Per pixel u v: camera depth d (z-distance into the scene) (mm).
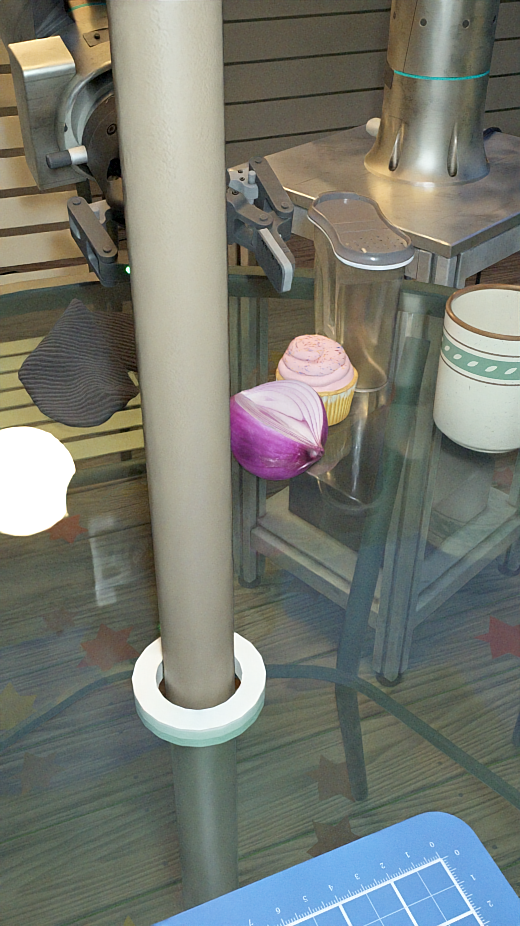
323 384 665
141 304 347
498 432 642
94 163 598
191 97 298
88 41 605
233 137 2831
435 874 399
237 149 2858
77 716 1353
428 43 1033
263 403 632
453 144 1097
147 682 486
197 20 286
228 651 466
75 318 783
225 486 404
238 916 384
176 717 468
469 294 659
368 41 2823
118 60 296
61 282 883
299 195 1089
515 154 1210
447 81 1053
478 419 640
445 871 400
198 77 296
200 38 289
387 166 1126
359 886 395
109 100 593
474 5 1009
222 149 318
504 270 2632
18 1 656
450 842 412
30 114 607
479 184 1116
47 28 620
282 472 604
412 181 1110
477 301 666
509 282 2568
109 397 689
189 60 291
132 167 315
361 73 2873
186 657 456
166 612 445
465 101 1072
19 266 2638
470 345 613
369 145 1238
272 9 2660
